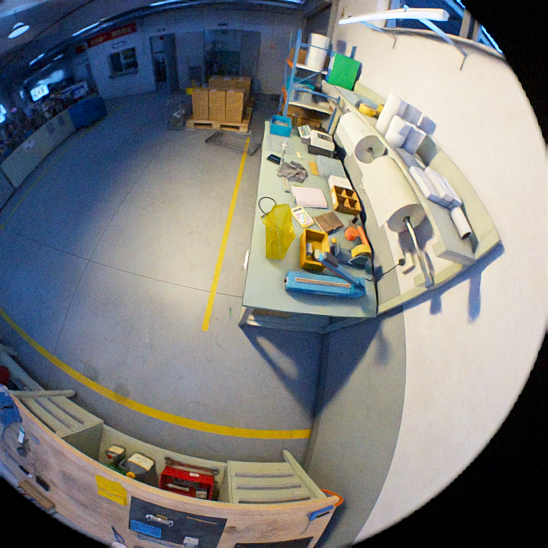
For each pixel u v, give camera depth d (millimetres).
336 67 1099
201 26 3405
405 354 548
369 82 978
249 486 452
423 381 377
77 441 498
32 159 2772
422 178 429
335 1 978
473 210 312
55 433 396
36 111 2493
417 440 219
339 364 1066
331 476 472
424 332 486
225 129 3324
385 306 751
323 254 653
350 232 1032
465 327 286
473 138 267
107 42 3552
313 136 1474
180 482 571
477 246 281
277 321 1398
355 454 463
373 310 816
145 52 4107
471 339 240
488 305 210
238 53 6314
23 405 405
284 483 476
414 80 510
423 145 561
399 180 633
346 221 1144
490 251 239
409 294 603
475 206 302
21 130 2243
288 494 368
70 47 5080
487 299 220
